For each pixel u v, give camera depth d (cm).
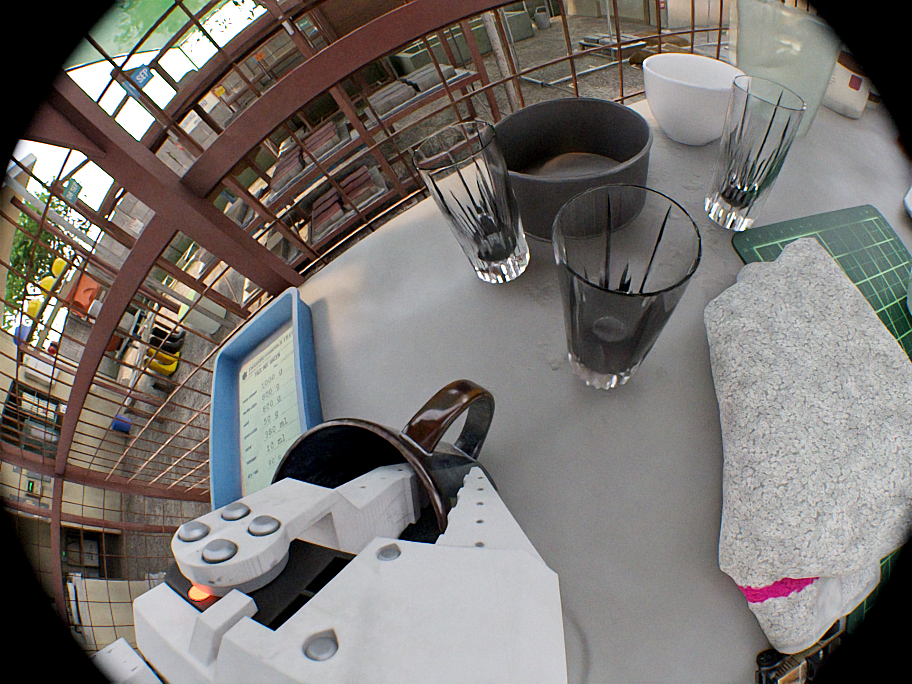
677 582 9.7
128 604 78.1
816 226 12.1
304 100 17.9
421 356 20.4
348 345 23.5
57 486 31.1
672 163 19.4
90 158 9.7
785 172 14.7
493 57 277.8
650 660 8.1
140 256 19.9
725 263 14.8
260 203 24.5
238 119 16.5
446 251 23.7
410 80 128.0
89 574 169.1
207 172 18.5
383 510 7.8
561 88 171.6
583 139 21.5
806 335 8.2
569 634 10.4
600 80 176.5
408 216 27.8
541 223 19.0
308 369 22.1
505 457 15.7
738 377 10.2
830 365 6.9
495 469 15.6
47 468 29.8
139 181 14.0
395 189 162.9
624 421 14.1
